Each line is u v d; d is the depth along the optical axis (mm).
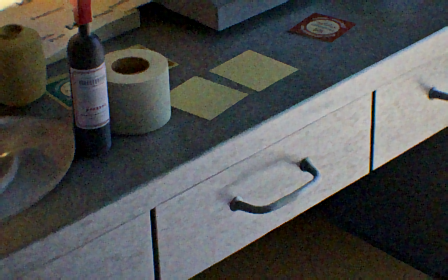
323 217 2563
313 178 1608
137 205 1401
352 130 1693
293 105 1542
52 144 1473
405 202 2463
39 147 1468
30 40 1511
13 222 1338
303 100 1552
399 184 2456
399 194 2467
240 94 1566
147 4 1806
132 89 1457
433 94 1796
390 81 1667
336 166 1697
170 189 1431
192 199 1509
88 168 1428
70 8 1742
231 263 2196
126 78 1464
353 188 2564
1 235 1317
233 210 1568
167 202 1479
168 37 1712
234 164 1497
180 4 1728
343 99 1605
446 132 2307
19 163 1425
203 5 1691
